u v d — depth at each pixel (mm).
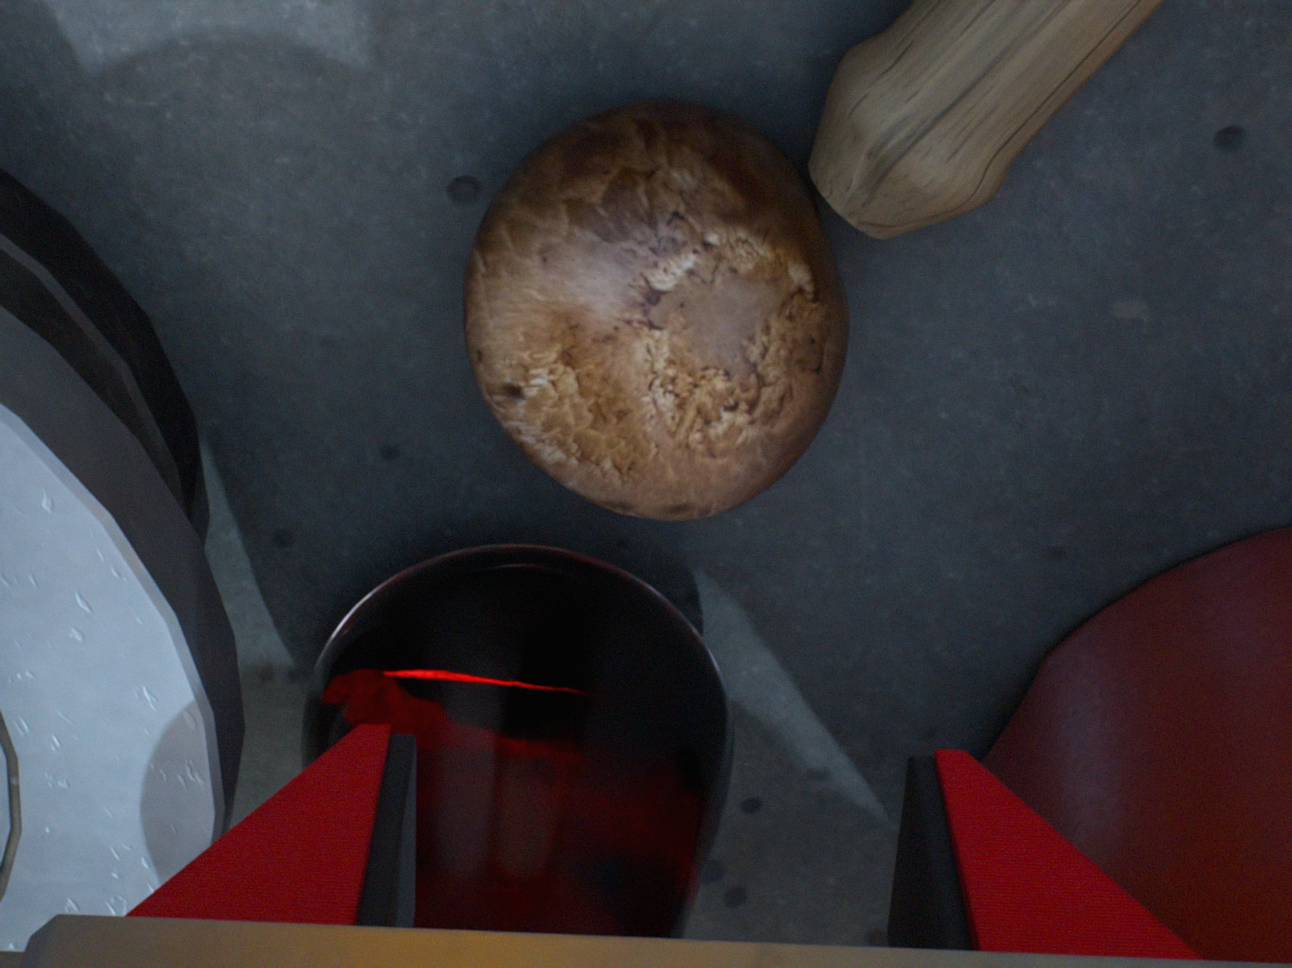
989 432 298
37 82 272
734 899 347
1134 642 299
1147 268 283
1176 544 308
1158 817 270
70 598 243
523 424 260
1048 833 160
